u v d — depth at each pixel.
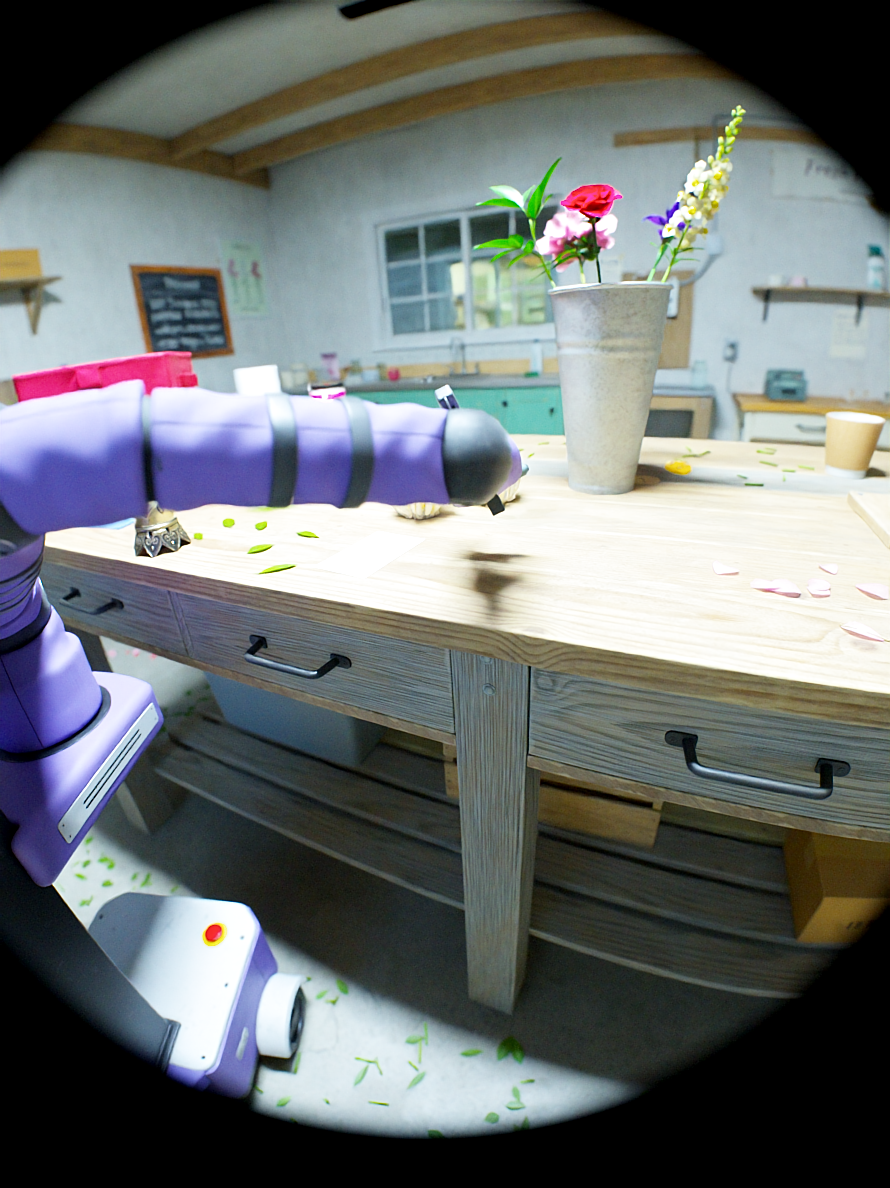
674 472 0.950
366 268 3.798
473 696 0.574
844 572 0.533
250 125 2.700
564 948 0.973
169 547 0.734
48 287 2.522
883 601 0.468
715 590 0.522
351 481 0.325
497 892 0.706
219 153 3.336
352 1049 0.817
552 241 0.841
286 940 1.024
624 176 2.863
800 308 2.742
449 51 2.130
